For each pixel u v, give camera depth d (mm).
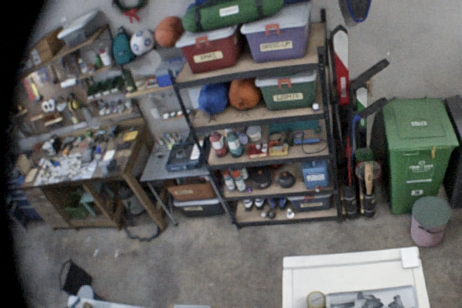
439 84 2925
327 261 1359
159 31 1893
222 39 1763
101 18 1823
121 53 1987
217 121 2181
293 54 1946
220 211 3101
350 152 2730
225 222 3105
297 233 3071
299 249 2965
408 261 1357
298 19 1805
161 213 2962
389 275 1328
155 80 2260
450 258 2949
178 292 2579
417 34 2540
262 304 2602
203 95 2097
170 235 2957
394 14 2390
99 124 2573
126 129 2625
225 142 2590
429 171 2784
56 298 2223
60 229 2807
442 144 2540
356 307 1109
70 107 2192
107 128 2586
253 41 1823
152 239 2905
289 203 3162
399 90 2928
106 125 2557
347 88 2694
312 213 3099
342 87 2681
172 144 2664
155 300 2490
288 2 1943
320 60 1934
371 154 2993
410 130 2615
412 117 2715
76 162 2331
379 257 1379
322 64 1956
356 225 3151
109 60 2026
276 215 3069
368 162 2985
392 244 3032
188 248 2884
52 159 2271
